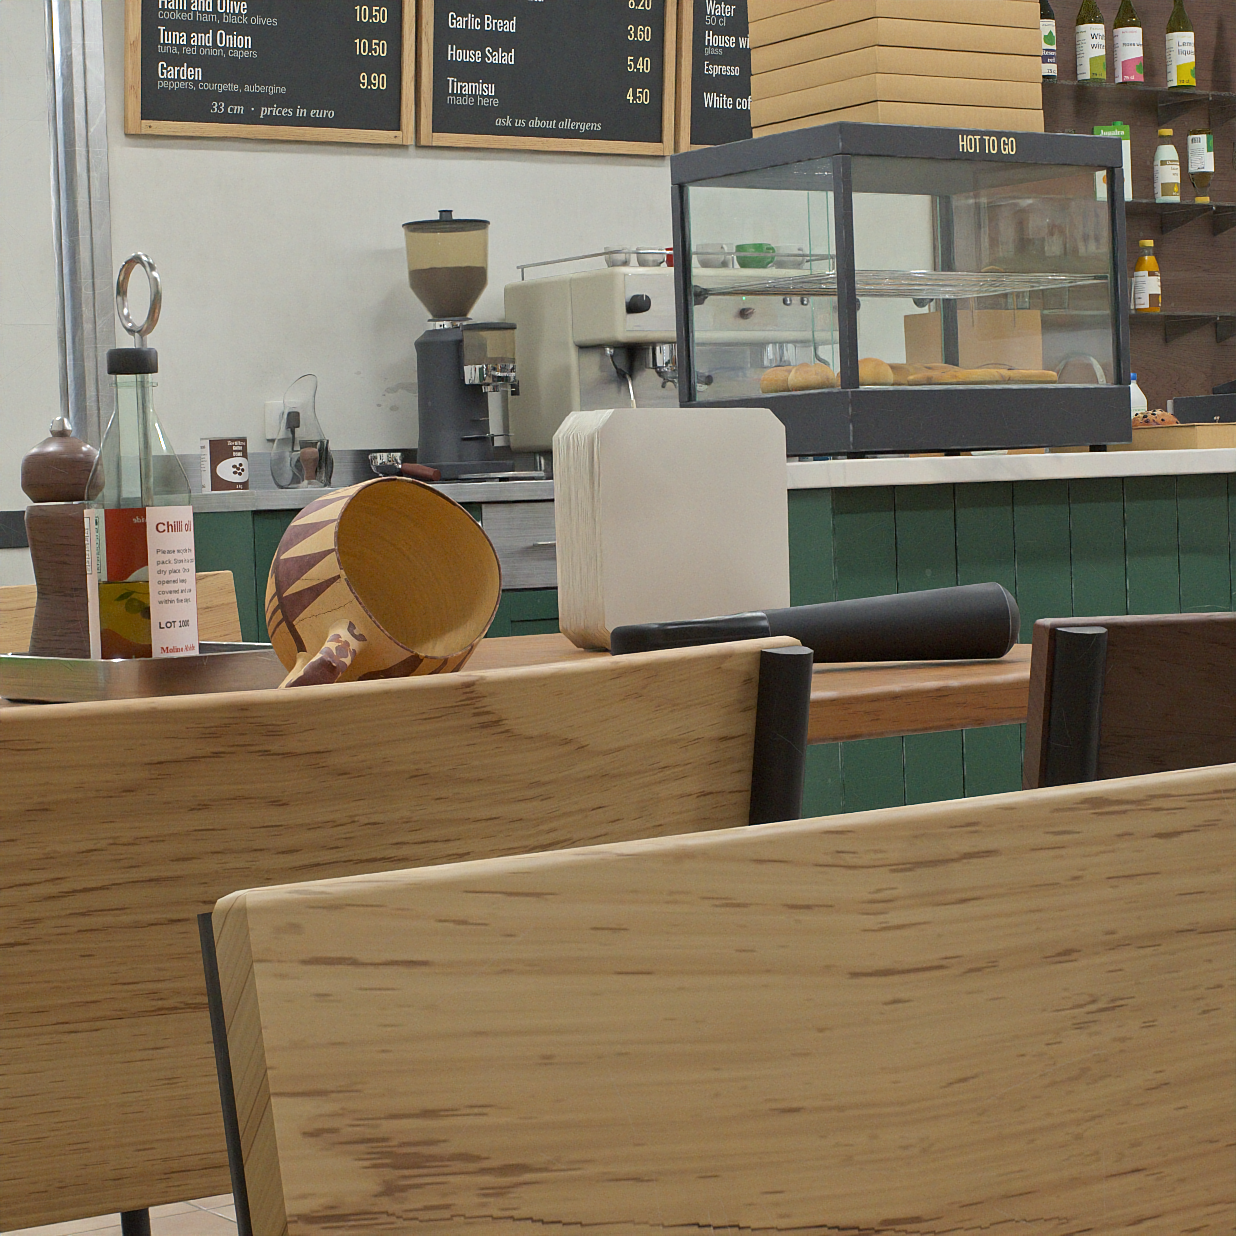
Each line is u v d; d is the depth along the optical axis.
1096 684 1.121
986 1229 0.501
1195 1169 0.537
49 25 6.304
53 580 1.723
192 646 1.667
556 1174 0.437
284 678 1.682
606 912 0.453
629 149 7.080
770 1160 0.469
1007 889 0.518
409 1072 0.421
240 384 6.517
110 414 6.325
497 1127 0.431
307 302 6.612
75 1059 0.898
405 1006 0.422
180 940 0.912
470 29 6.797
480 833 0.977
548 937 0.444
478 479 6.846
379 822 0.949
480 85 6.830
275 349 6.567
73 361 6.346
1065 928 0.526
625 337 6.479
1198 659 1.151
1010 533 4.549
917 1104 0.495
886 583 4.408
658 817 1.033
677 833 1.041
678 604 2.062
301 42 6.550
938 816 0.510
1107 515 4.669
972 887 0.512
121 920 0.899
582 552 2.042
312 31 6.563
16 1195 0.895
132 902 0.900
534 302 6.736
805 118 4.569
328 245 6.641
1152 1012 0.537
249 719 0.912
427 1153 0.421
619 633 1.711
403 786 0.953
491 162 6.888
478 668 1.897
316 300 6.625
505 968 0.437
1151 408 8.098
